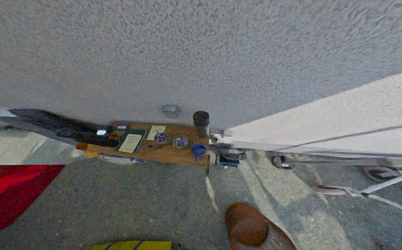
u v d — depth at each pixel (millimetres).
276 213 852
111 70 287
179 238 843
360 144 617
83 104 544
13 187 1013
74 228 973
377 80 221
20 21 195
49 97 511
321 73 222
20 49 257
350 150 755
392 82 222
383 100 272
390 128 402
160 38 194
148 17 167
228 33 174
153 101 424
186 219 905
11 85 441
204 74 262
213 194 984
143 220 940
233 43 187
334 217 797
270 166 1057
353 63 195
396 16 135
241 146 1106
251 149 1183
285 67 219
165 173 1154
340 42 167
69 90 422
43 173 1188
